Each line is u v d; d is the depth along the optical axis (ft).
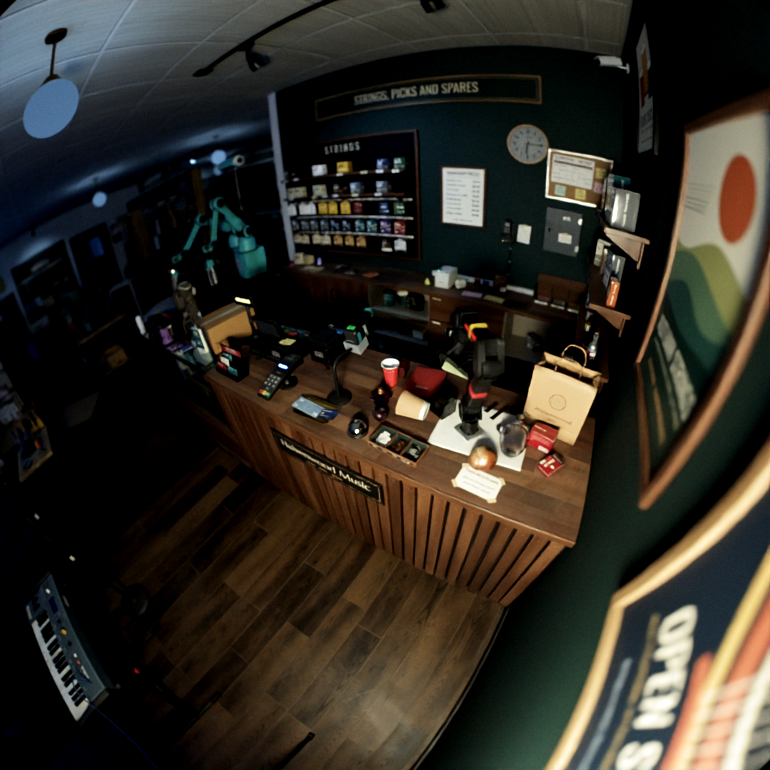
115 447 8.120
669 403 1.552
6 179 3.223
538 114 5.133
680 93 1.101
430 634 4.477
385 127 7.127
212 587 5.095
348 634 4.535
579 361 4.183
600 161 5.026
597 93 4.055
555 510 3.027
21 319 14.148
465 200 7.383
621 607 1.127
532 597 3.369
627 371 2.953
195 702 3.126
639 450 1.952
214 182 26.882
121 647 3.580
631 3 1.150
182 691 3.238
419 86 5.927
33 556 4.504
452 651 4.189
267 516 6.509
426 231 8.513
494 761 1.103
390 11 3.146
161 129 7.768
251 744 2.686
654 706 0.426
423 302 9.149
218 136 12.621
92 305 14.198
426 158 7.202
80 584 4.421
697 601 0.592
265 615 4.752
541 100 4.864
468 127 6.162
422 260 9.124
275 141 8.952
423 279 8.878
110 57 1.909
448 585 5.192
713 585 0.552
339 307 10.147
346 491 4.773
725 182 0.821
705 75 0.602
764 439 0.574
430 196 7.823
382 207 8.246
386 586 5.261
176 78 4.096
